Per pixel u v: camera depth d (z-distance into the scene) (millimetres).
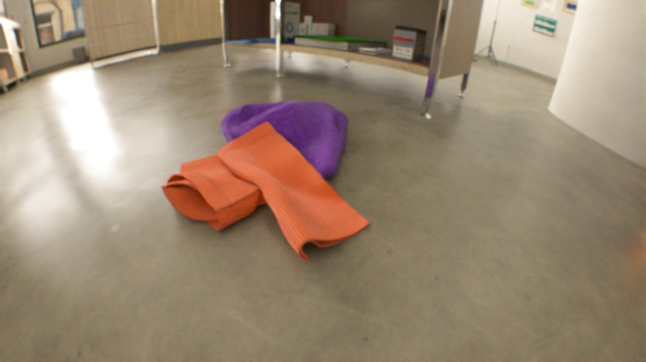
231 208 261
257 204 294
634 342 129
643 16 423
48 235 211
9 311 121
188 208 264
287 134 406
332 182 358
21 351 100
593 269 220
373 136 503
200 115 564
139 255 220
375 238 272
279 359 159
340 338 177
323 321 189
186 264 221
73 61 2924
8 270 153
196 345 158
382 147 463
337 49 769
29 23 2034
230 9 1049
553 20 3541
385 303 205
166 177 341
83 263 194
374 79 1016
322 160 355
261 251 247
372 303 205
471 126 623
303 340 174
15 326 113
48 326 129
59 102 773
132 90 827
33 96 1006
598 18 616
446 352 165
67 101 772
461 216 309
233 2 1041
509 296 205
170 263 219
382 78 1055
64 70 2390
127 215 265
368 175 379
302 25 1210
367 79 1003
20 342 105
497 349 161
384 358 163
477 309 196
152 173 347
